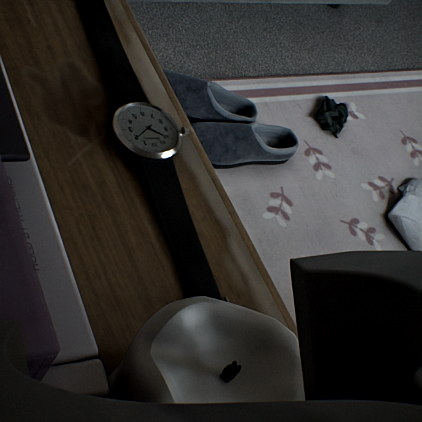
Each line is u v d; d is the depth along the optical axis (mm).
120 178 453
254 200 1818
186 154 484
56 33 496
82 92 478
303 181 1917
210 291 431
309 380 144
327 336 124
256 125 1861
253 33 2168
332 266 124
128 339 398
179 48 2012
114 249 425
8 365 91
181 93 1829
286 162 1930
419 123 2235
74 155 449
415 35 2492
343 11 2404
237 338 337
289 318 447
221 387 324
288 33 2232
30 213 339
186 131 483
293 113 2042
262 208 1814
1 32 478
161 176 459
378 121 2166
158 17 2045
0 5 490
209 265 444
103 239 425
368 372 116
